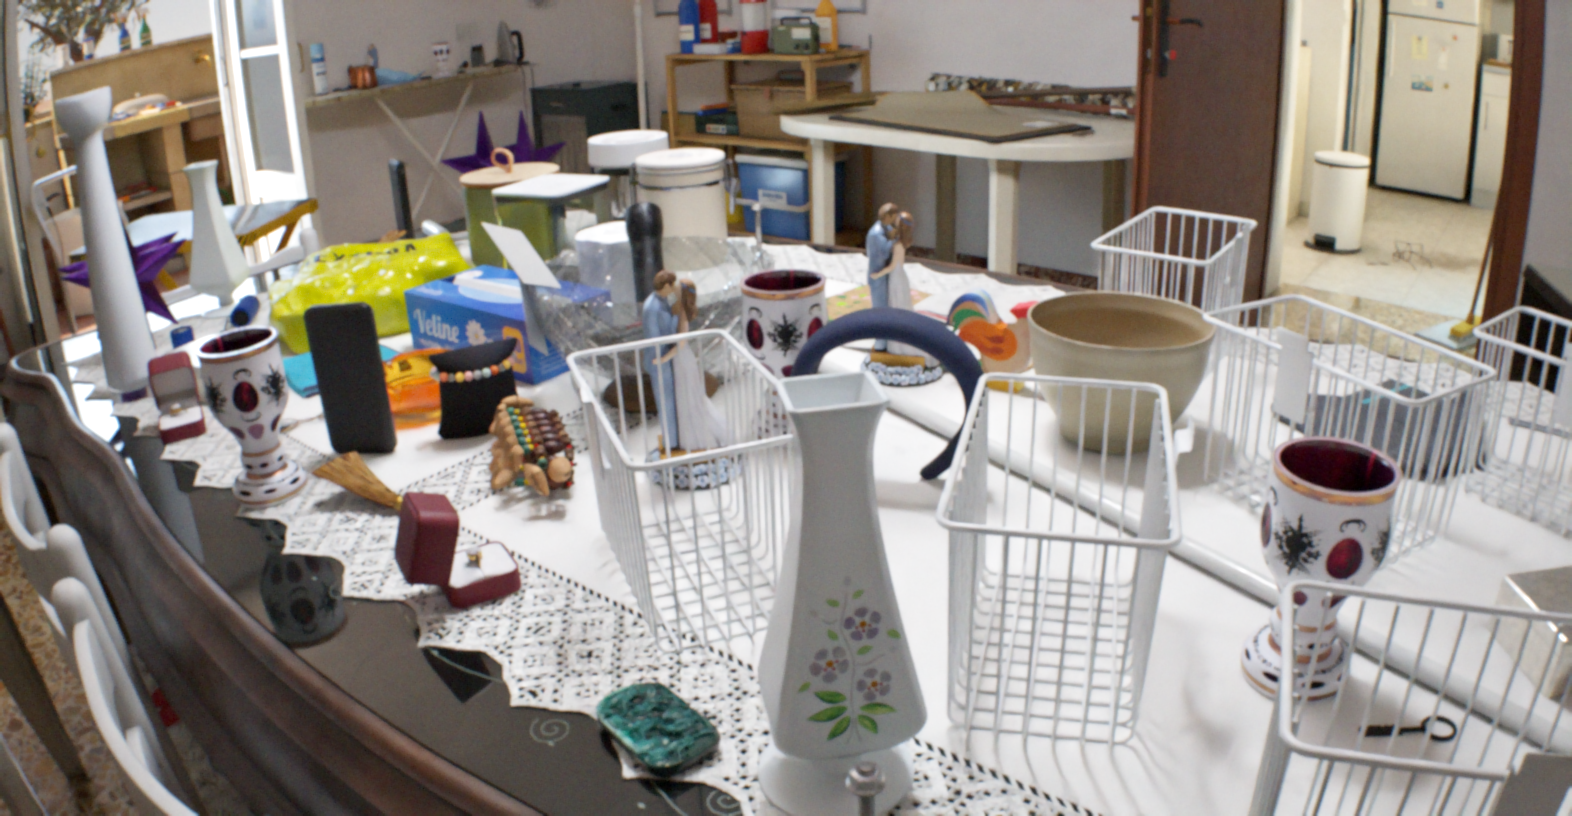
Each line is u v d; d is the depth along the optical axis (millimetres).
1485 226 5065
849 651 484
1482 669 414
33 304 3162
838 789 518
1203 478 834
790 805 516
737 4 4523
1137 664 567
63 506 1088
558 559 753
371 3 4163
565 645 654
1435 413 852
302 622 679
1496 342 721
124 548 909
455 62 4584
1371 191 5813
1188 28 2755
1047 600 685
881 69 4183
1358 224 4457
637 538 627
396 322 1235
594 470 759
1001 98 3373
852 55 4083
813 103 3596
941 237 4126
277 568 746
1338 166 4361
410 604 699
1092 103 3345
